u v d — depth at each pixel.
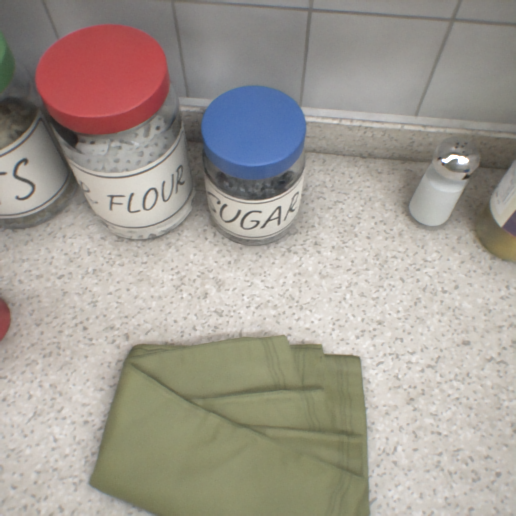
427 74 0.408
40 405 0.388
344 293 0.429
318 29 0.384
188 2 0.376
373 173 0.484
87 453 0.373
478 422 0.381
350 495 0.347
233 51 0.410
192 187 0.449
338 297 0.427
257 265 0.441
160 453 0.351
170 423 0.359
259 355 0.391
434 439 0.375
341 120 0.456
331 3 0.364
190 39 0.405
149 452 0.350
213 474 0.345
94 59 0.343
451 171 0.389
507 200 0.395
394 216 0.463
